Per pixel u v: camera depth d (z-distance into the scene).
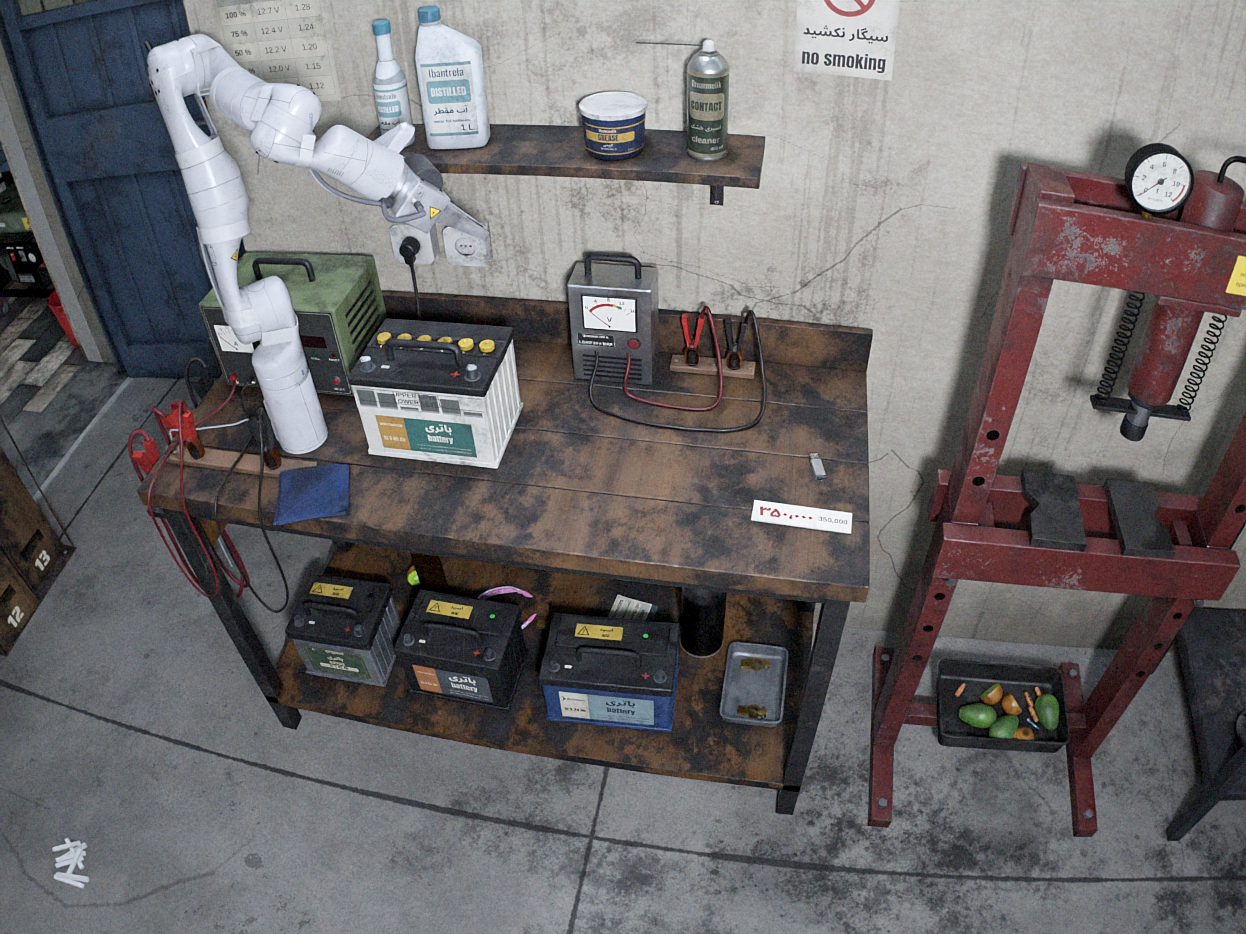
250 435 1.614
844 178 1.498
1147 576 1.437
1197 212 1.054
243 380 1.709
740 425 1.612
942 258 1.562
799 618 2.153
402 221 1.163
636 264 1.567
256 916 1.740
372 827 1.919
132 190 2.665
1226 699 1.772
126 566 2.505
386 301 1.811
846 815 1.918
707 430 1.597
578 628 1.930
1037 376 1.686
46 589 2.424
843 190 1.514
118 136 2.502
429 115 1.420
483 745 1.945
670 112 1.477
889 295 1.636
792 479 1.509
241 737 2.087
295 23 1.457
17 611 2.291
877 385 1.779
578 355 1.682
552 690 1.879
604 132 1.371
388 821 1.932
